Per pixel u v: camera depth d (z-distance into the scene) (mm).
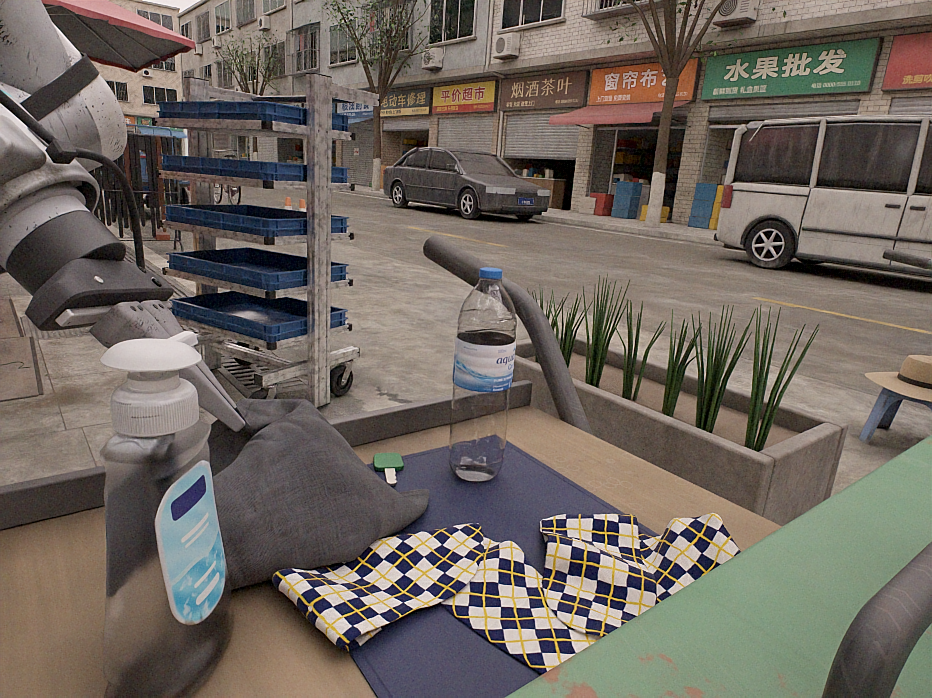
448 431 612
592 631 344
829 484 1452
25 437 1977
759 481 1205
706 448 1289
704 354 3564
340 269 2381
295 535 366
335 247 7007
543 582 385
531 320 688
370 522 391
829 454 1397
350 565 386
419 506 444
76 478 426
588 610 360
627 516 443
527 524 456
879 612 116
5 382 2403
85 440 1988
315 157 2081
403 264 6117
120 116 542
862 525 221
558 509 480
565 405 662
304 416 416
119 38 7145
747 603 175
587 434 629
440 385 2732
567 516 448
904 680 150
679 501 508
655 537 437
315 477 383
